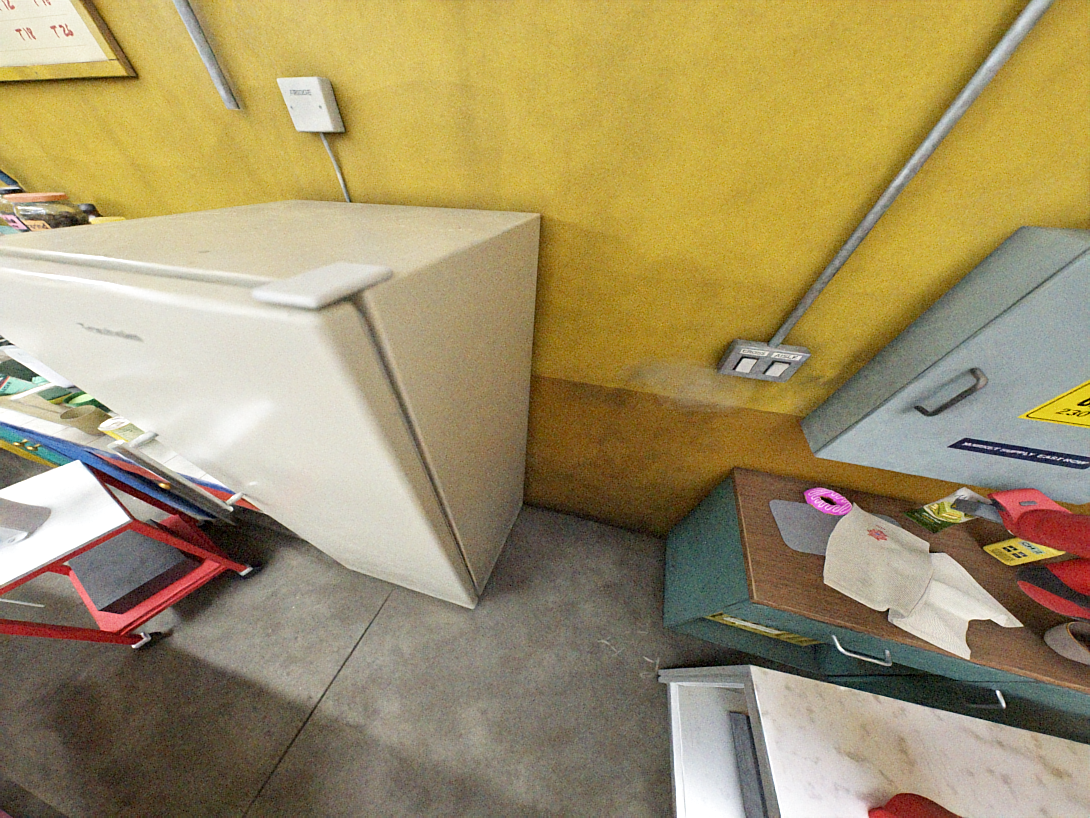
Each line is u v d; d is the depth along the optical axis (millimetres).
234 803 967
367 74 582
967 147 460
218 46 612
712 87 483
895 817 560
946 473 722
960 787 605
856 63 433
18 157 943
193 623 1329
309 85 590
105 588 1165
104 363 442
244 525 1674
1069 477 649
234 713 1121
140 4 596
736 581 884
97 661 1229
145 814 950
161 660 1233
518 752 1056
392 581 1383
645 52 475
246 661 1234
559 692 1174
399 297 342
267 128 697
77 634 1035
